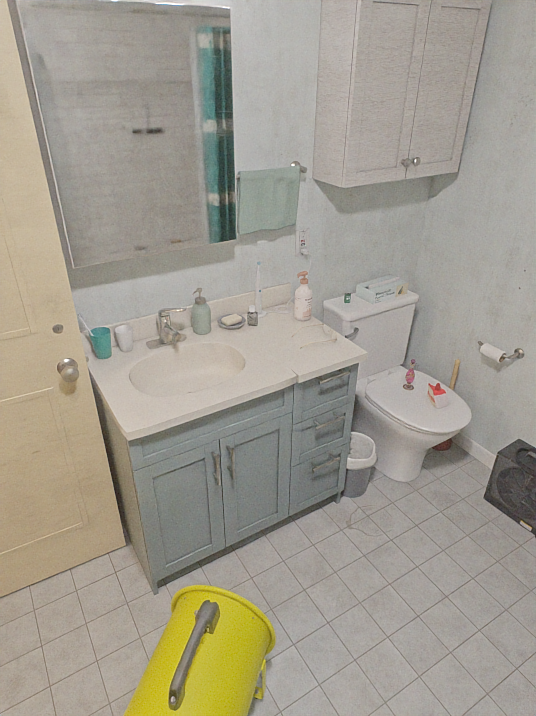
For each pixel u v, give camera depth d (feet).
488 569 6.621
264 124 5.907
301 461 6.498
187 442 5.290
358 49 5.353
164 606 6.135
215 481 5.798
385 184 7.310
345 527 7.190
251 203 5.976
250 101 5.694
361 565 6.651
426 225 8.076
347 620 6.002
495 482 7.386
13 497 5.623
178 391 6.081
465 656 5.659
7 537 5.831
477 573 6.568
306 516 7.352
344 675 5.471
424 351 8.867
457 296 7.918
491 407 7.926
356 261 7.705
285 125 6.054
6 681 5.401
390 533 7.104
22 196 4.297
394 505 7.549
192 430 5.284
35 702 5.229
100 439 5.841
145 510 5.416
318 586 6.382
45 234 4.525
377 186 7.247
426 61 5.882
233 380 5.497
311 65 5.885
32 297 4.723
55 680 5.410
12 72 3.880
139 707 4.126
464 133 6.729
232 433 5.587
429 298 8.434
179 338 5.788
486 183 6.972
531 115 6.211
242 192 5.854
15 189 4.248
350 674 5.480
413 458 7.633
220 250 6.360
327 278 7.547
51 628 5.896
